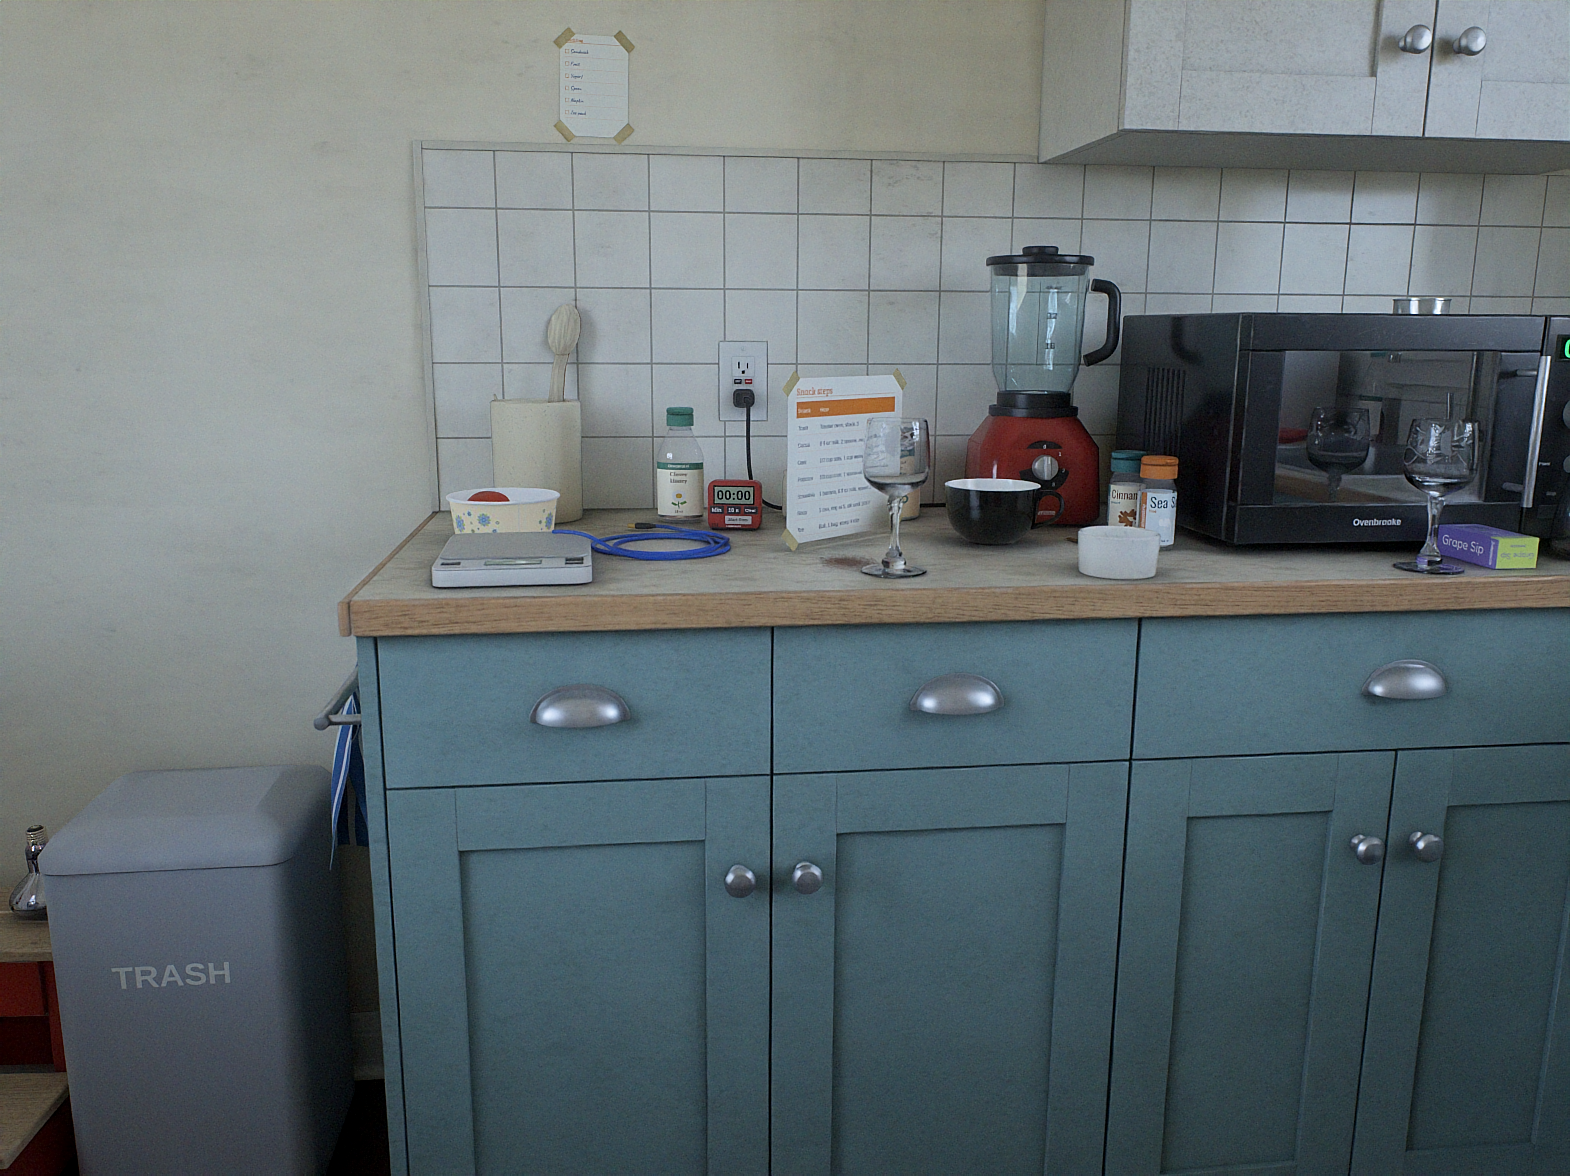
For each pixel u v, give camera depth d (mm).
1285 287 1895
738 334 1805
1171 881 1401
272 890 1544
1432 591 1348
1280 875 1427
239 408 1742
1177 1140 1482
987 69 1778
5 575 1747
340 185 1700
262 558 1787
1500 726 1415
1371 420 1477
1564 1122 1540
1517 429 1495
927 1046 1413
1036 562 1430
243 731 1833
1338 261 1897
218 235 1693
